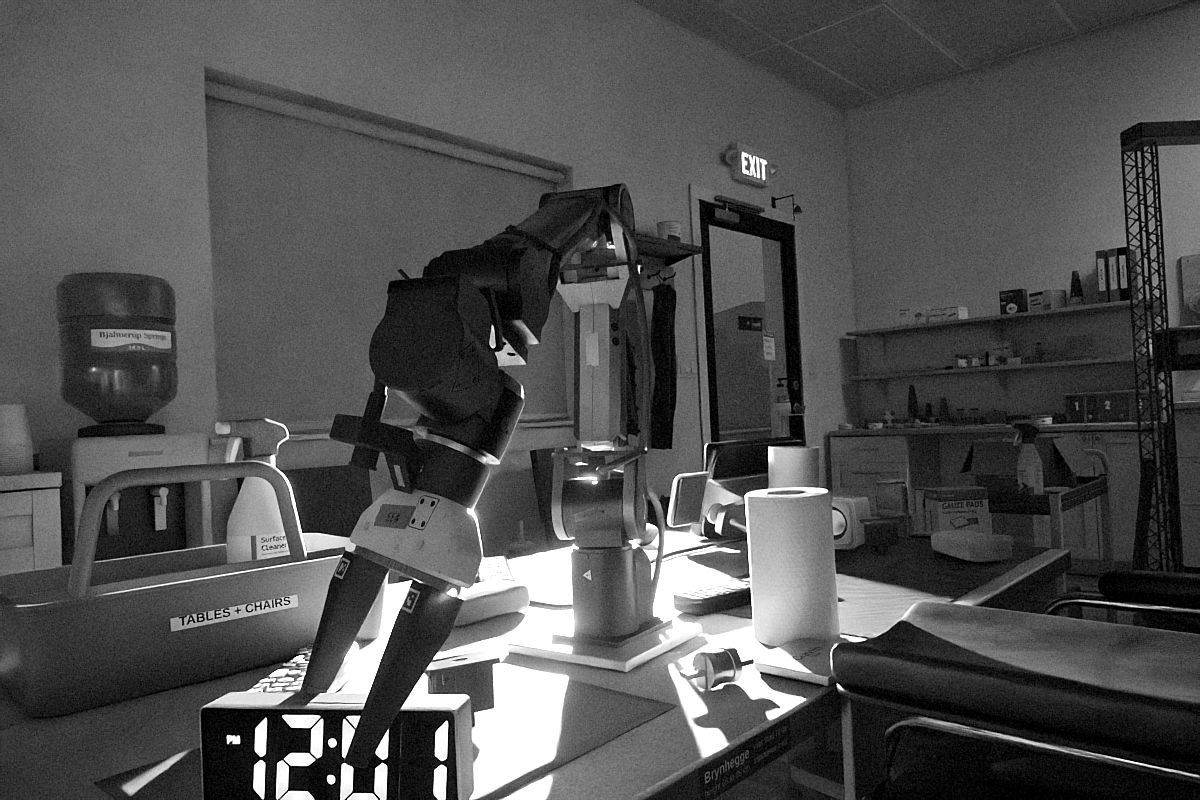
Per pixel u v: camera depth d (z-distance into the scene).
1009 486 2.585
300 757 0.471
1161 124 3.022
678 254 4.050
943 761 1.026
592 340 0.810
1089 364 4.655
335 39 2.847
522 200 3.569
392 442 0.477
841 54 4.792
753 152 4.718
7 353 2.112
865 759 0.655
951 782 0.957
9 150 2.137
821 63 4.905
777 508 0.755
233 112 2.658
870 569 1.090
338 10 2.861
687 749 0.538
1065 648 0.585
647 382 0.771
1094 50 4.674
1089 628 0.609
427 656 0.460
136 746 0.589
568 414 3.731
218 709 0.480
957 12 4.355
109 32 2.324
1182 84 4.396
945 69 5.081
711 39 4.524
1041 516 4.411
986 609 0.667
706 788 0.517
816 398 5.234
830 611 0.760
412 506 0.497
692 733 0.564
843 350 5.541
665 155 4.196
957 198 5.207
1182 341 2.981
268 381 2.700
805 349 5.133
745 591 0.912
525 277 0.534
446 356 0.448
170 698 0.694
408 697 0.480
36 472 1.715
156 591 0.702
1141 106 4.524
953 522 1.746
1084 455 2.674
